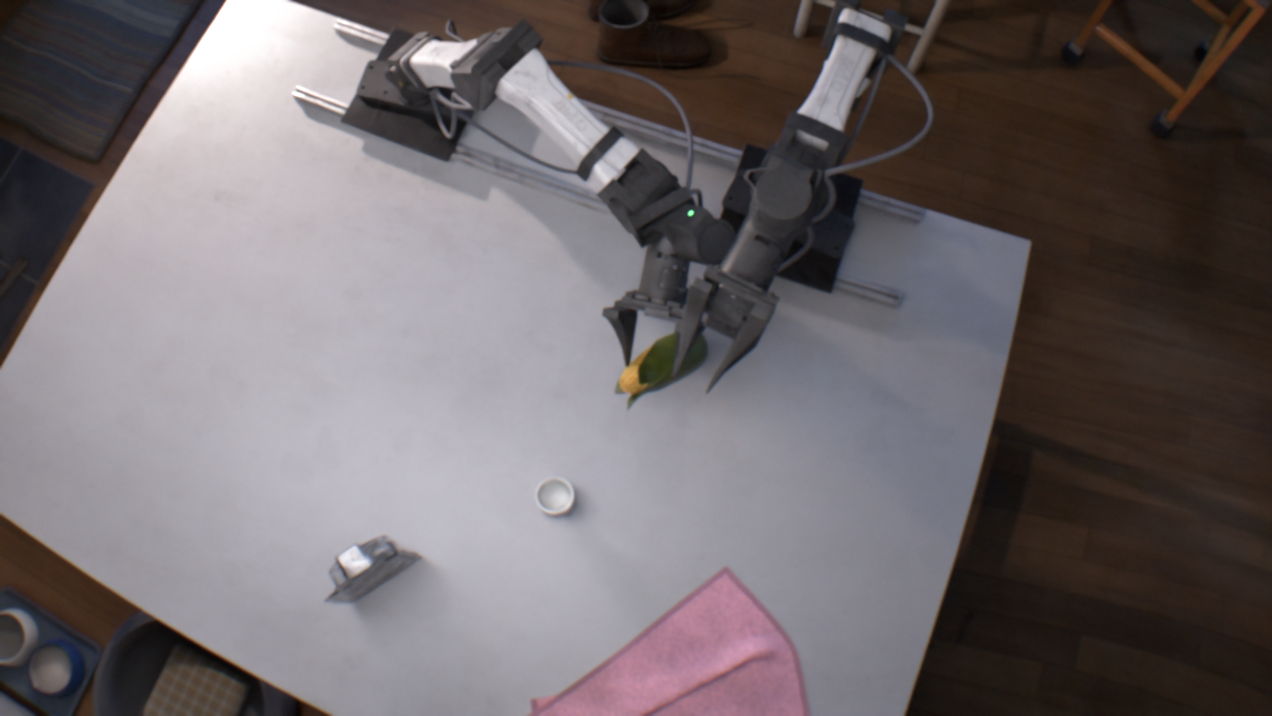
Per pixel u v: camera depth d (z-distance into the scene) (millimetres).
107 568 1198
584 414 1326
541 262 1464
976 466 1226
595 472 1276
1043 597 1754
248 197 1550
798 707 1054
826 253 1404
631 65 2645
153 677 1741
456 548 1221
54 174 2530
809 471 1252
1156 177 2325
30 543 1940
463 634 1148
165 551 1217
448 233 1500
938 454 1244
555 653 1127
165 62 2733
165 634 1800
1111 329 2104
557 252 1472
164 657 1770
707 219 1122
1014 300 1366
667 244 1178
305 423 1333
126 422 1333
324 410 1344
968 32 2637
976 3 2691
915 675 1061
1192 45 2551
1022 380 2063
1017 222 2300
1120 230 2252
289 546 1225
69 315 1436
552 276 1451
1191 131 2391
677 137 1554
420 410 1340
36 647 1785
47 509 1247
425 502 1261
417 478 1282
